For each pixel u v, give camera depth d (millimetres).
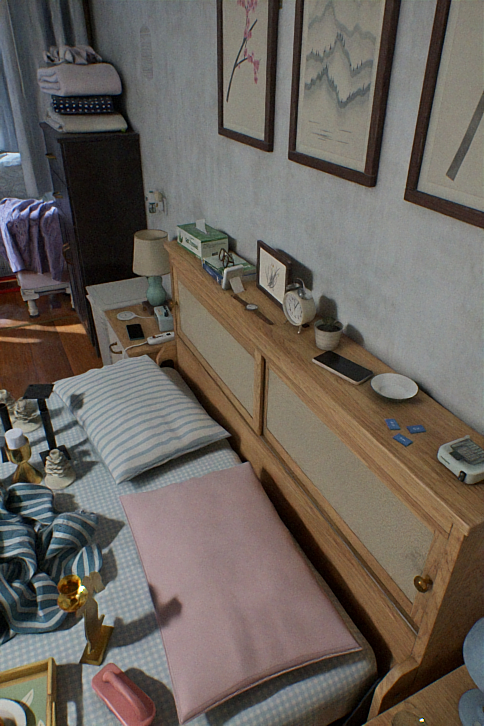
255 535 1352
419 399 1206
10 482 1684
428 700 1111
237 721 1103
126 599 1338
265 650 1133
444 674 1258
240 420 1824
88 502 1615
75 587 1067
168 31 2147
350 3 1154
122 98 2969
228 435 1805
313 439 1417
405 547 1141
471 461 963
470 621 1159
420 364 1228
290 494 1575
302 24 1323
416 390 1196
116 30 2784
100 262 3073
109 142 2782
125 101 2929
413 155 1074
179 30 2045
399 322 1262
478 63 907
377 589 1246
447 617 1084
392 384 1243
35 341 3542
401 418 1144
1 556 1328
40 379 3148
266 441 1702
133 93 2762
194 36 1935
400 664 1150
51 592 1291
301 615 1196
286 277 1522
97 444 1726
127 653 1218
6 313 3897
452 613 1086
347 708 1231
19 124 3167
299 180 1517
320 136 1361
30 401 1903
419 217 1127
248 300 1655
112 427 1748
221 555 1293
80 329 3696
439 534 1023
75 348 3468
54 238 3572
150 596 1346
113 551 1460
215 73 1848
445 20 941
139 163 2902
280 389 1534
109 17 2845
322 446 1380
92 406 1857
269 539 1351
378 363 1339
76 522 1419
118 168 2865
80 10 3008
